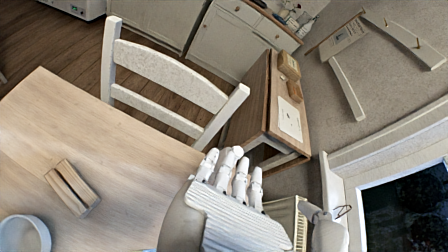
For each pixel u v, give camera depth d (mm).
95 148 278
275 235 86
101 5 1140
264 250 65
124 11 1219
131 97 414
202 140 492
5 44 631
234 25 1280
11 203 147
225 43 1442
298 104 836
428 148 349
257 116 697
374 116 513
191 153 389
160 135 367
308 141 720
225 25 1294
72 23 1080
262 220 97
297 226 563
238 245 61
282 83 849
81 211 199
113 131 312
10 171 163
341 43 793
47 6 962
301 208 137
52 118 245
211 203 84
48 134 231
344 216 531
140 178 304
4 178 152
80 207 201
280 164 831
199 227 63
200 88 369
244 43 1418
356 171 569
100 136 293
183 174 356
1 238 100
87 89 975
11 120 188
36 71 247
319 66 977
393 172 446
